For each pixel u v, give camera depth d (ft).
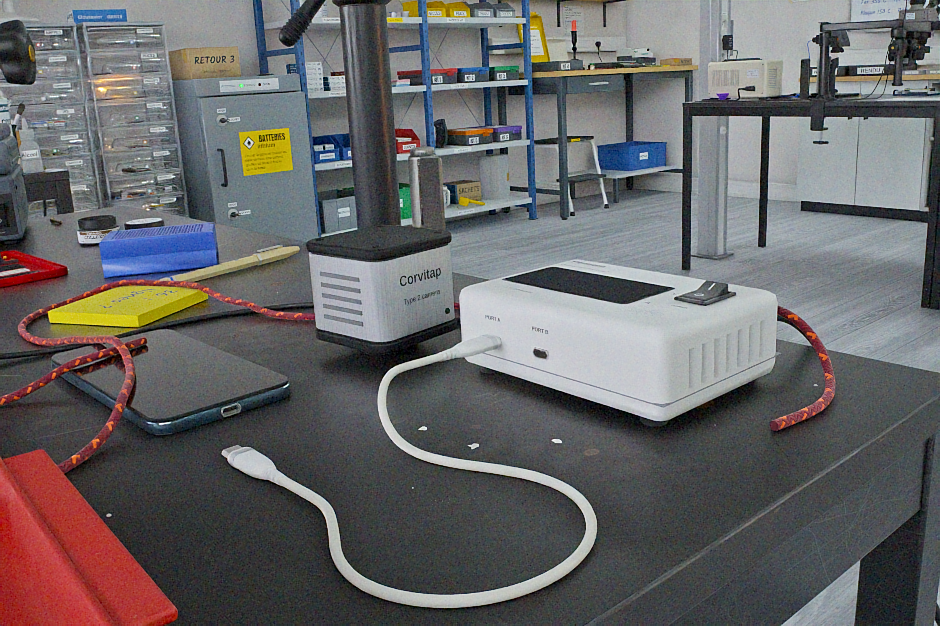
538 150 19.913
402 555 0.908
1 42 1.647
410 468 1.112
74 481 1.120
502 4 17.211
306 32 15.603
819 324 9.873
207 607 0.831
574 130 20.585
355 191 2.205
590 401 1.306
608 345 1.202
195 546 0.945
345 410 1.321
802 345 1.510
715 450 1.116
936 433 1.281
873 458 1.129
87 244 2.920
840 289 11.332
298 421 1.287
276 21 15.187
